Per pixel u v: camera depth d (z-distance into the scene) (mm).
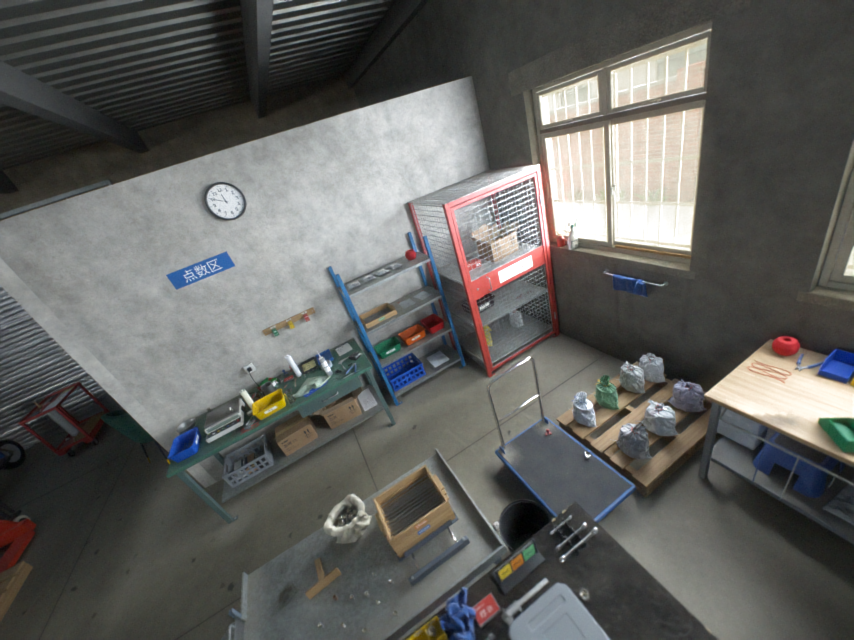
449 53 3325
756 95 1576
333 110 5862
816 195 1552
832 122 1406
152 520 3213
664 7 1718
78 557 3077
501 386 3387
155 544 2951
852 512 1593
